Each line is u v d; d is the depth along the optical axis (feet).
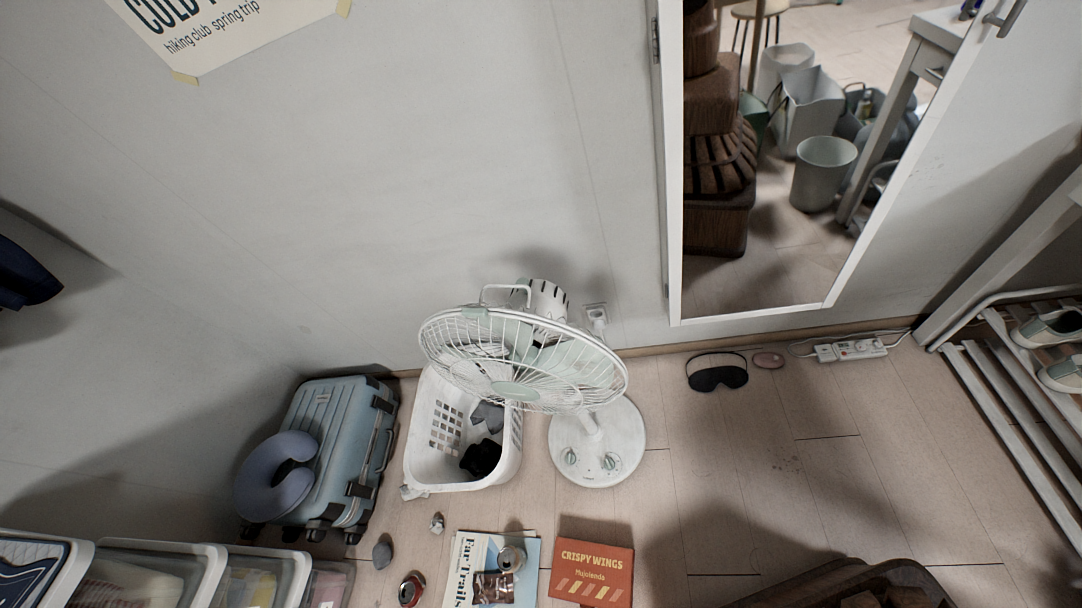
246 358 4.384
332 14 1.643
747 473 3.299
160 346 3.536
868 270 3.036
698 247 2.307
